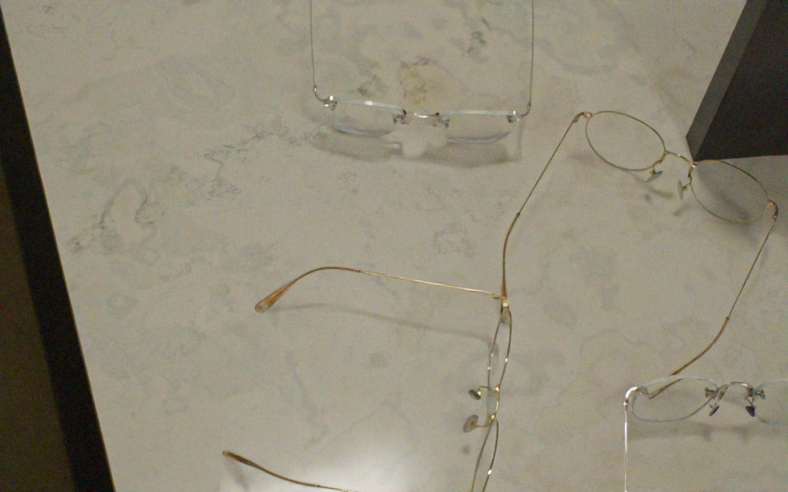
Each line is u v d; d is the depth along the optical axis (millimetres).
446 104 1115
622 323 1048
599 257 1070
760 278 1075
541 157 1103
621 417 1015
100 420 977
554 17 1162
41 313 1693
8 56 1843
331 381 1006
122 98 1089
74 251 1030
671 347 1043
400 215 1069
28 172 1773
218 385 996
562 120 1120
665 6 1178
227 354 1007
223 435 981
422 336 1027
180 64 1108
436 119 1070
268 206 1061
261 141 1085
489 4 1161
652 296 1060
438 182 1084
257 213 1058
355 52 1128
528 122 1116
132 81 1097
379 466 982
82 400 1651
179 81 1101
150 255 1034
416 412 1002
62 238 1033
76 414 1643
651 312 1054
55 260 1724
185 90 1098
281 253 1045
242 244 1045
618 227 1083
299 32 1131
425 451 990
